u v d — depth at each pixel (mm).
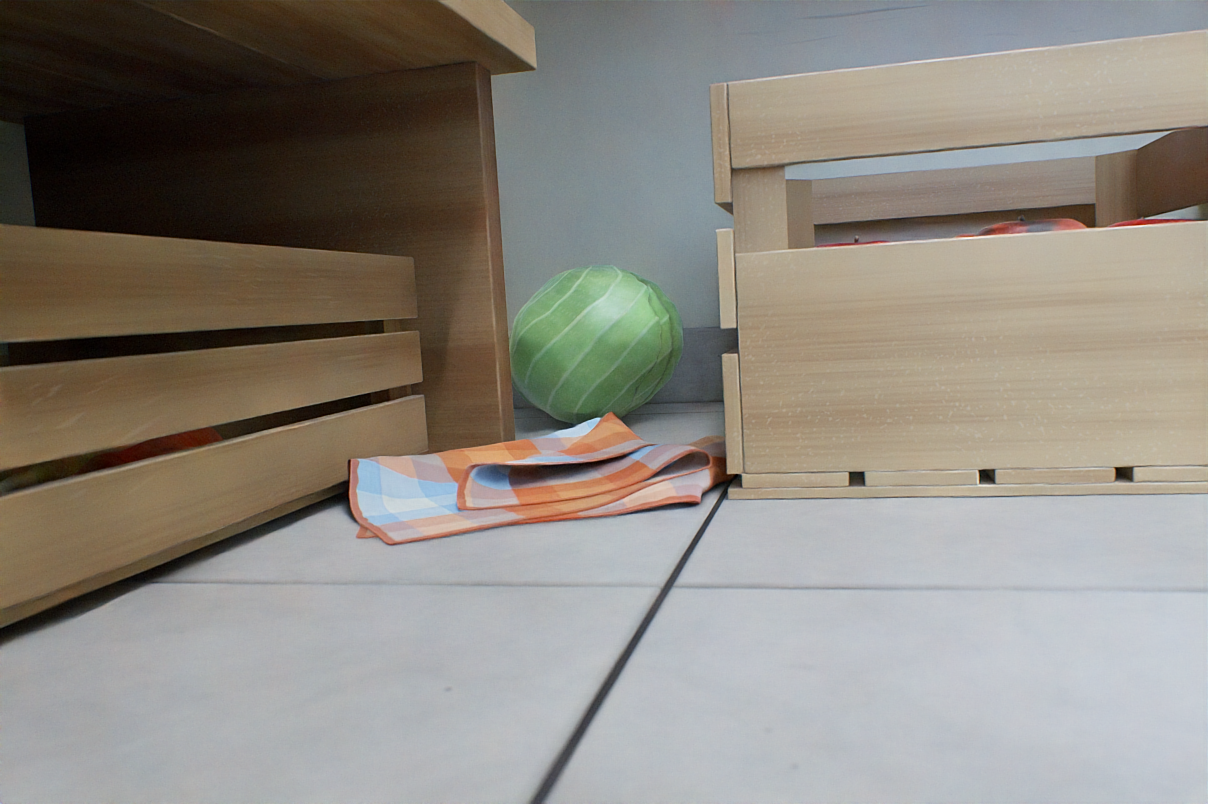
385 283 657
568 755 251
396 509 562
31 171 817
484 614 366
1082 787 216
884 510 499
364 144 748
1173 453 494
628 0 1055
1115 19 952
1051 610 333
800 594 368
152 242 437
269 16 590
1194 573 365
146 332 432
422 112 735
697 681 290
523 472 633
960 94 498
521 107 1094
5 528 356
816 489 536
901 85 503
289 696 296
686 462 593
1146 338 491
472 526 507
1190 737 237
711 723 260
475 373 749
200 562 474
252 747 262
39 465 624
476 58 715
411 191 744
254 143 769
